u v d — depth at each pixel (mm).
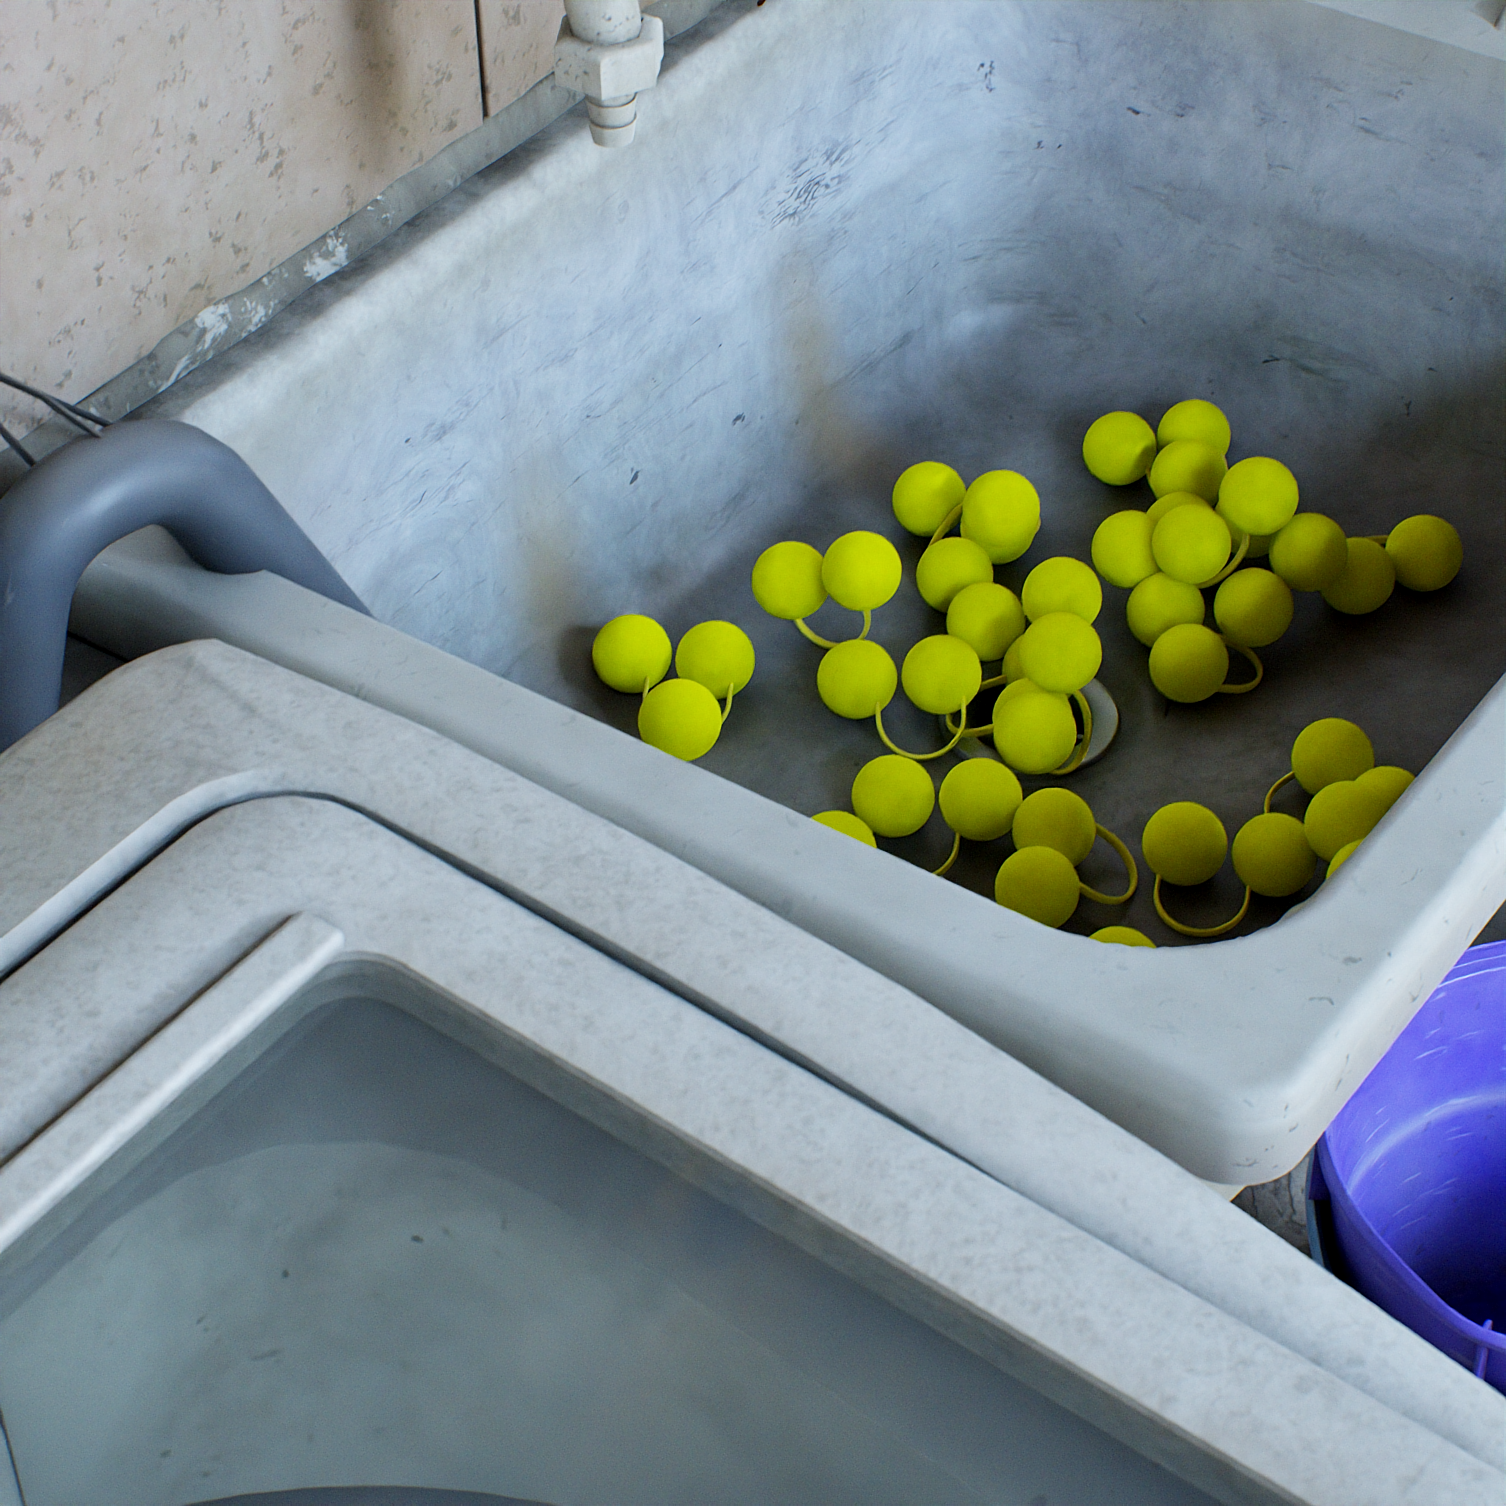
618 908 797
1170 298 1419
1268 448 1401
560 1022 772
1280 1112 877
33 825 820
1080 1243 735
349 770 830
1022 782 1256
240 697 853
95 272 1080
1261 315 1398
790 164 1342
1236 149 1377
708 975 784
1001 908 928
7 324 1055
